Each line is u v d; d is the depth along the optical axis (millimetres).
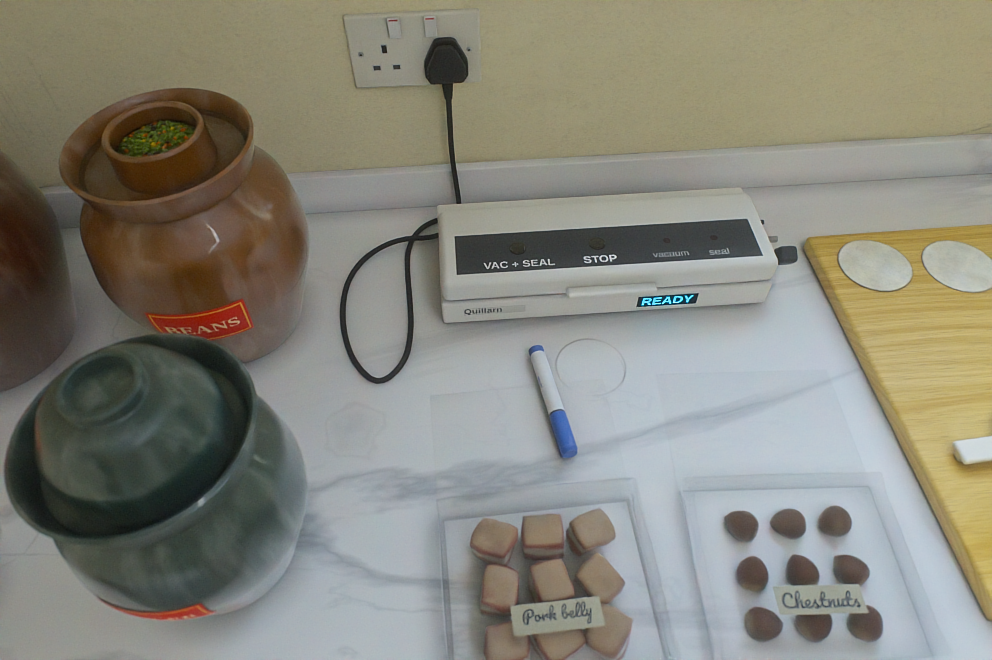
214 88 816
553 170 922
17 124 833
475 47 790
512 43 799
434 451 728
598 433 739
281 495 544
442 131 885
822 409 754
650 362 794
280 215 684
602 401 763
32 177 893
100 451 440
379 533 675
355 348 811
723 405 758
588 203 842
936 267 847
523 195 952
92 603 637
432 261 894
